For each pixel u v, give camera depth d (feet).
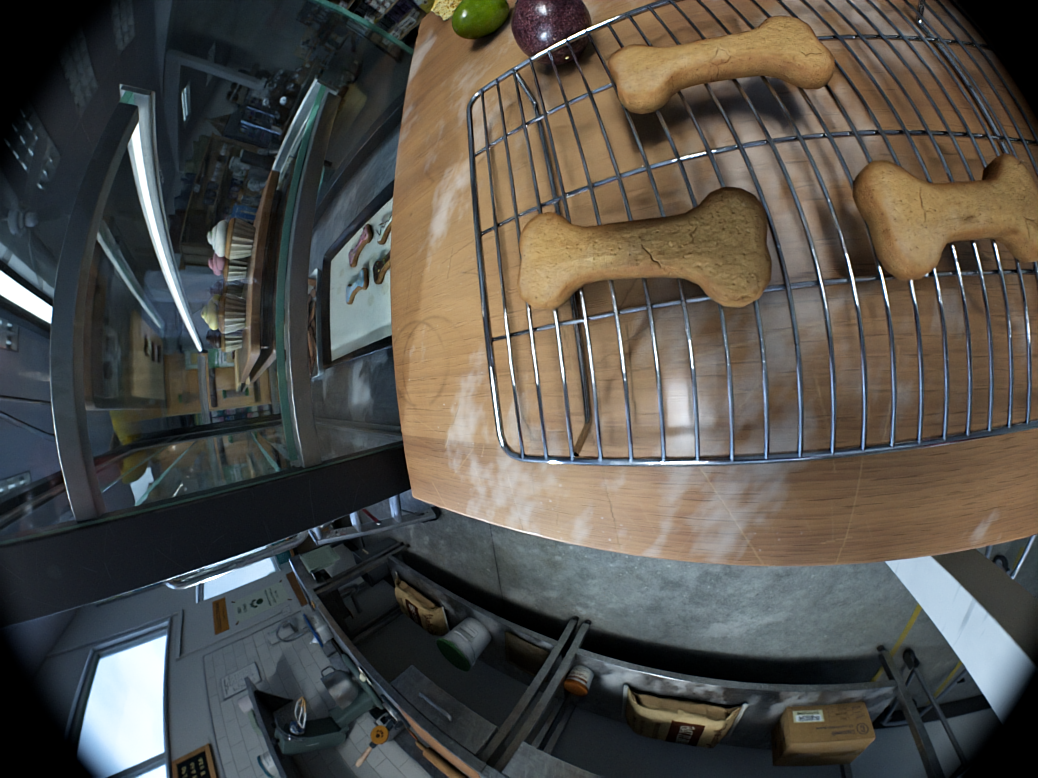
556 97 0.410
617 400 0.433
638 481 0.424
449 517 5.318
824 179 0.208
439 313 0.636
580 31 0.269
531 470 0.536
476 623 4.119
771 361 0.302
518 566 4.454
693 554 0.376
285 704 2.403
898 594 1.201
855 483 0.232
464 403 0.616
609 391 0.439
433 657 4.574
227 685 2.150
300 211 0.563
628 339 0.414
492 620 3.968
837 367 0.247
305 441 0.609
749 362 0.320
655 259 0.261
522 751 1.588
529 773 1.317
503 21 0.417
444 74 0.579
